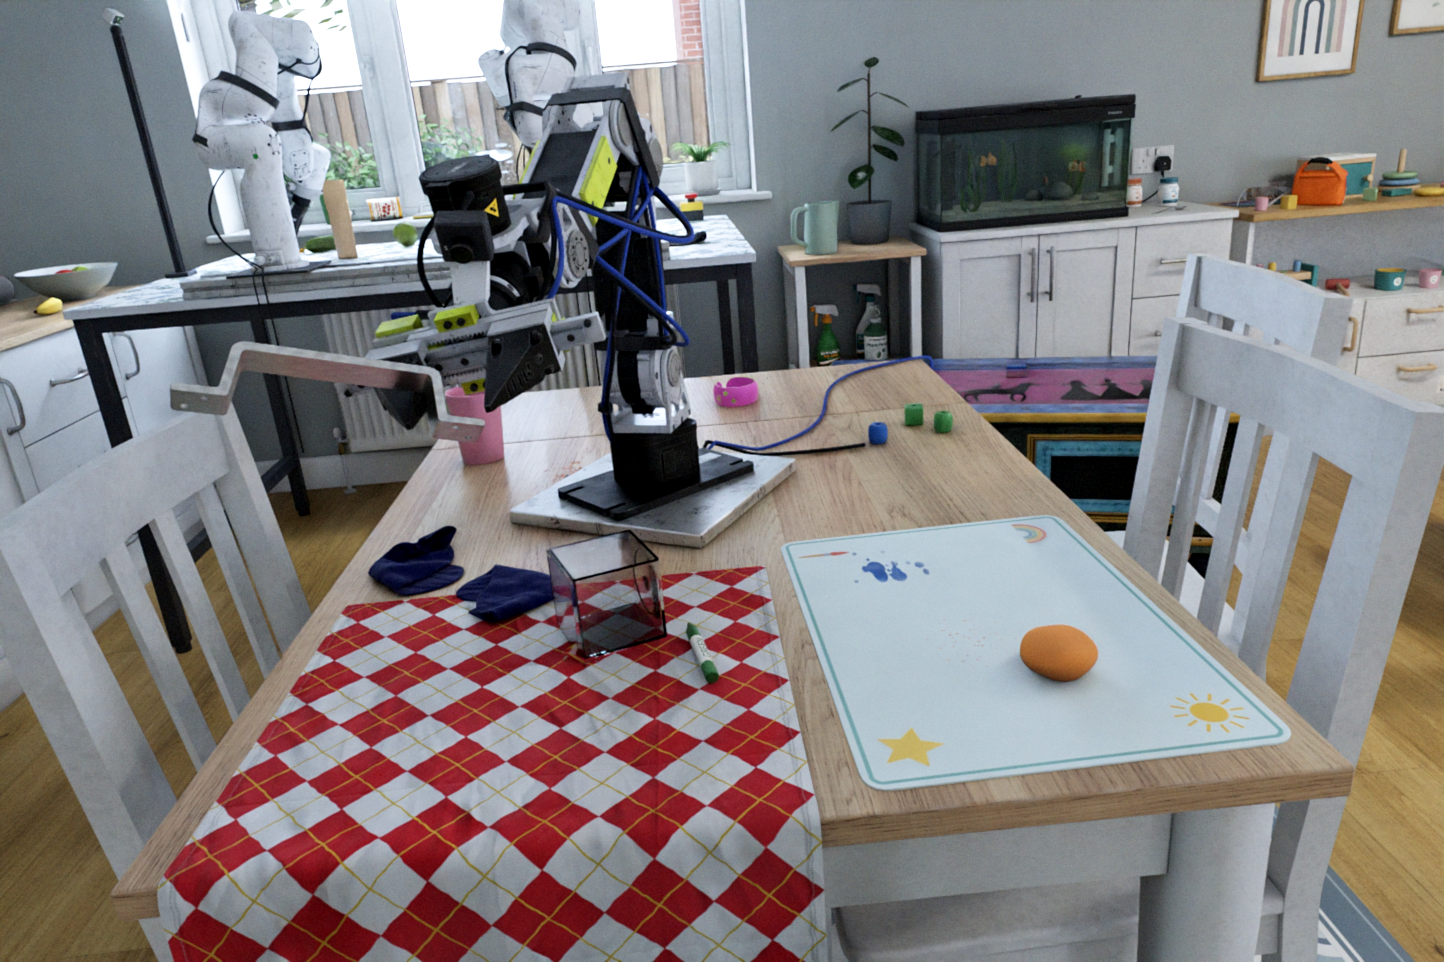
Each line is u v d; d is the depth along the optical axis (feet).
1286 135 11.473
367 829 2.193
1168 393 3.792
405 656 2.917
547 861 2.096
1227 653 2.607
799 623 2.930
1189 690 2.450
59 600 2.675
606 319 3.665
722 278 7.677
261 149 7.228
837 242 11.356
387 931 2.123
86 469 3.000
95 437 9.038
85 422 8.912
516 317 2.362
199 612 3.436
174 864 2.131
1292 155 11.553
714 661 2.755
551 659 2.833
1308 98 11.350
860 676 2.620
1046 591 2.987
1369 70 11.288
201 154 7.282
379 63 11.178
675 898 2.142
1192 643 2.652
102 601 8.921
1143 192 11.594
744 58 11.262
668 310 11.300
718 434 4.732
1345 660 2.814
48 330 8.458
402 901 2.099
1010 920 3.072
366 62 11.184
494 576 3.322
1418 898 4.967
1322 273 11.942
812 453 4.368
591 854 2.099
